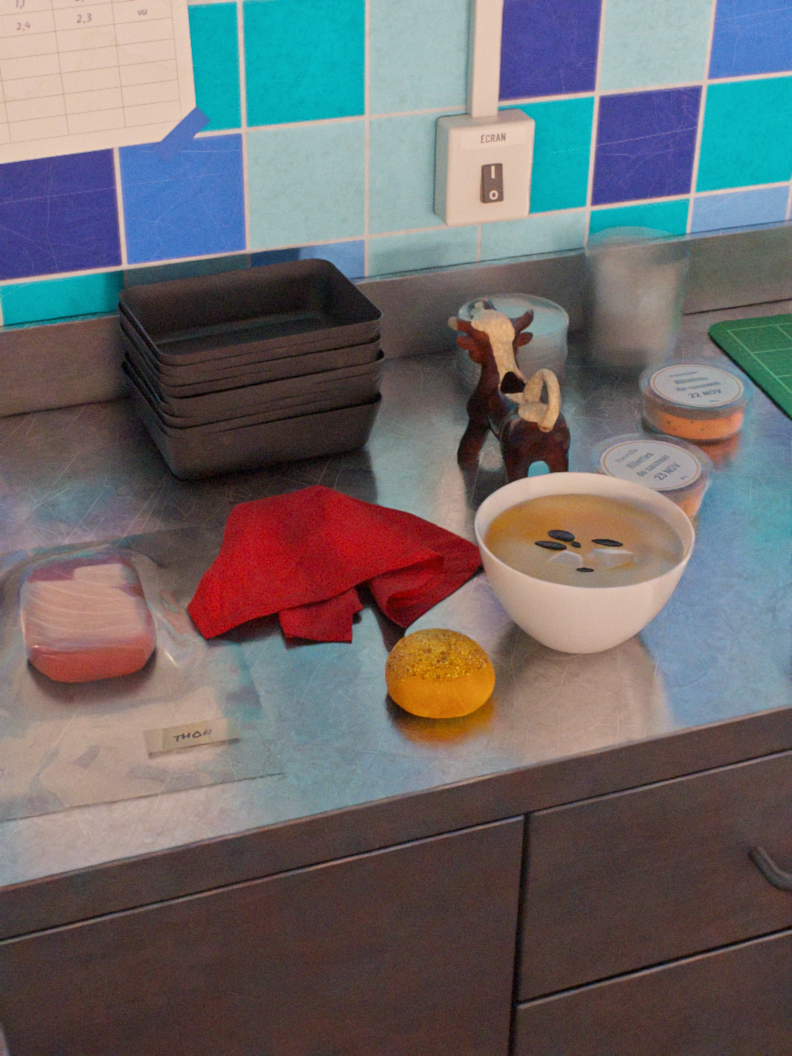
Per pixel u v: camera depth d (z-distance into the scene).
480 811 1.063
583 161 1.521
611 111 1.505
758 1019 1.289
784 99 1.561
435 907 1.100
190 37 1.340
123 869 0.985
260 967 1.072
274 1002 1.093
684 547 1.151
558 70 1.466
